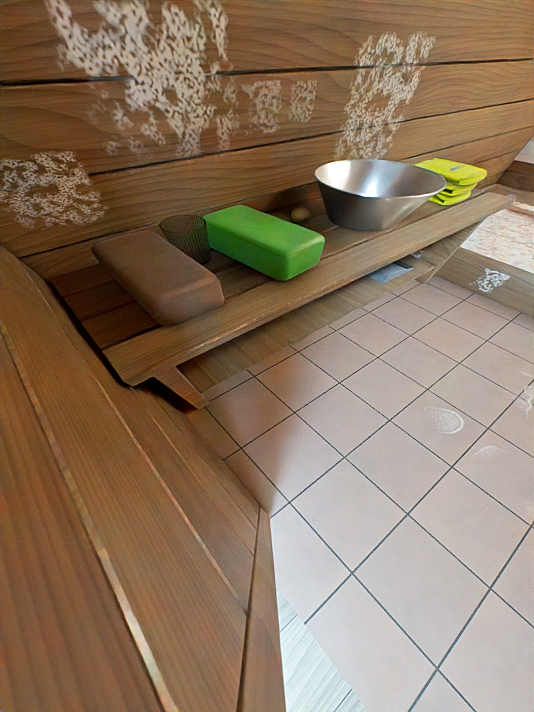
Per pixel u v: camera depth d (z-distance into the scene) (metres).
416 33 0.535
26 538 0.091
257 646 0.157
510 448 0.672
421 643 0.454
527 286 0.934
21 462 0.115
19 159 0.359
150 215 0.524
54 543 0.098
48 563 0.091
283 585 0.501
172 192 0.513
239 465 0.641
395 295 1.071
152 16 0.325
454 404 0.752
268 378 0.805
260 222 0.498
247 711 0.113
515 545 0.543
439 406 0.748
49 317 0.333
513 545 0.543
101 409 0.240
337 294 0.902
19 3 0.270
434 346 0.894
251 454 0.658
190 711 0.092
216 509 0.297
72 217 0.450
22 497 0.102
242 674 0.130
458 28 0.580
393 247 0.585
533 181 1.407
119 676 0.082
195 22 0.350
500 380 0.807
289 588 0.498
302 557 0.528
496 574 0.513
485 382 0.801
